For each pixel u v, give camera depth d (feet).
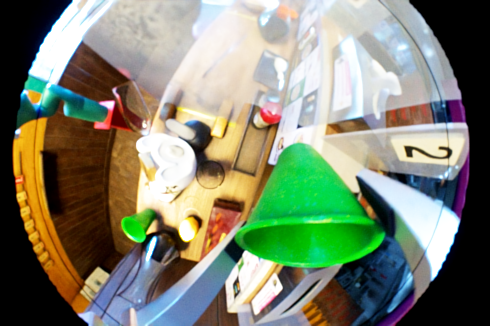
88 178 2.069
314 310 1.283
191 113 1.039
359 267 4.035
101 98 1.987
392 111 1.438
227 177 1.131
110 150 3.078
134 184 3.459
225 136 1.109
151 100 3.439
